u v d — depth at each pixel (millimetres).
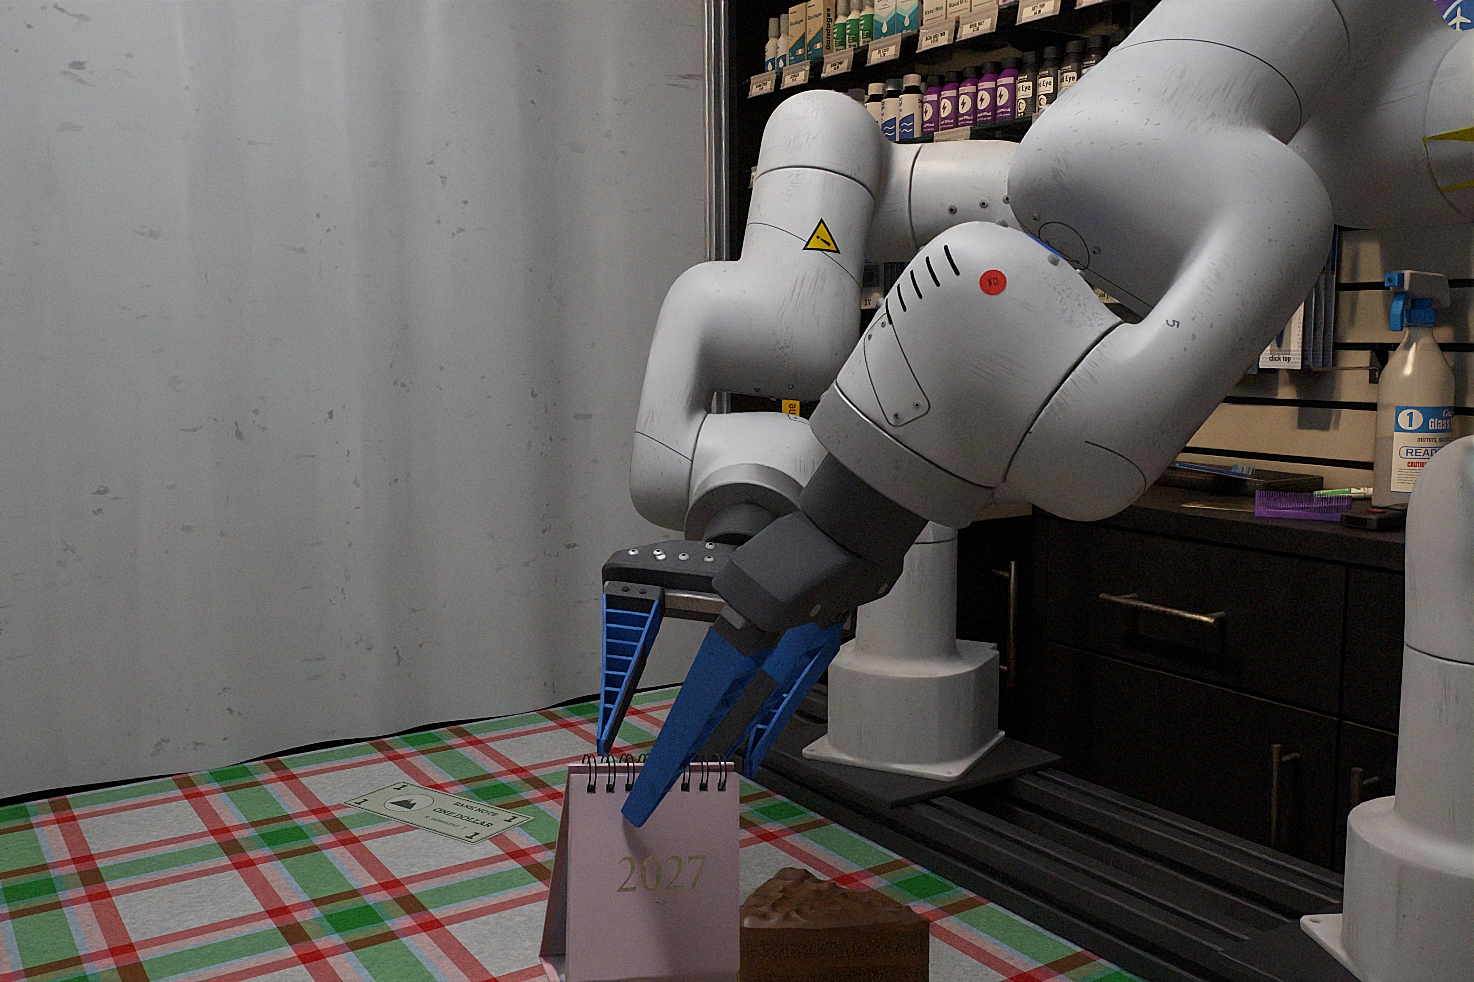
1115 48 544
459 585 1293
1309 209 492
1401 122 554
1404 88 555
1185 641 1587
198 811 1066
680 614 724
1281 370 1799
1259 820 1519
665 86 1360
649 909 569
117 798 1097
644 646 672
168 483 1128
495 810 1061
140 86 1087
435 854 976
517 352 1294
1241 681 1525
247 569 1179
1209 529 1539
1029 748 1066
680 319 805
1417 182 558
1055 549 1755
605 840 567
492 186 1263
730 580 492
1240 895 861
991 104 1838
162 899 903
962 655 1059
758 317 797
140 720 1142
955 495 502
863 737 1019
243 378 1164
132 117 1087
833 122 823
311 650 1228
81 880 935
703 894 578
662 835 576
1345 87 564
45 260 1071
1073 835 970
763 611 487
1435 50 552
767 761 1116
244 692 1185
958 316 481
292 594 1212
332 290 1198
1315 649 1442
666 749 545
